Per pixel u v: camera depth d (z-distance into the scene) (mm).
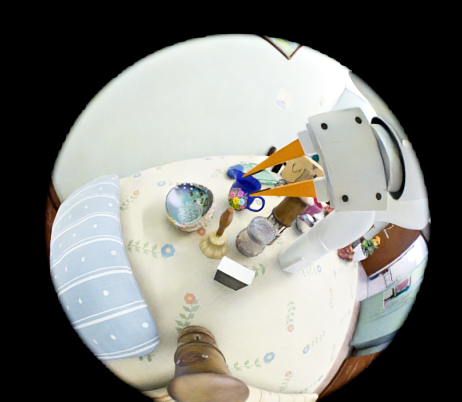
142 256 243
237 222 420
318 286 380
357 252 559
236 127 674
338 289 408
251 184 428
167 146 485
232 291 279
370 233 1562
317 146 72
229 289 281
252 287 302
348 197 66
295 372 132
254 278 321
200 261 299
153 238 282
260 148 1068
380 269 1253
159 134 392
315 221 616
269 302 289
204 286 265
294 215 292
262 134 896
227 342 191
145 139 356
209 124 536
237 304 261
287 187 114
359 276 1428
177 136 476
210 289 265
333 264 491
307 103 712
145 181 381
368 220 137
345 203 70
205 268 293
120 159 321
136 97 135
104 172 281
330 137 54
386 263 1099
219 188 498
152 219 311
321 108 884
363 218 145
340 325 281
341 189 68
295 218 303
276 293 312
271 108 644
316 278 400
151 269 235
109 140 198
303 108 780
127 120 202
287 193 118
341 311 334
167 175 441
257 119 699
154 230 295
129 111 171
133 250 238
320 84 389
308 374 113
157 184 396
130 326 87
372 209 51
